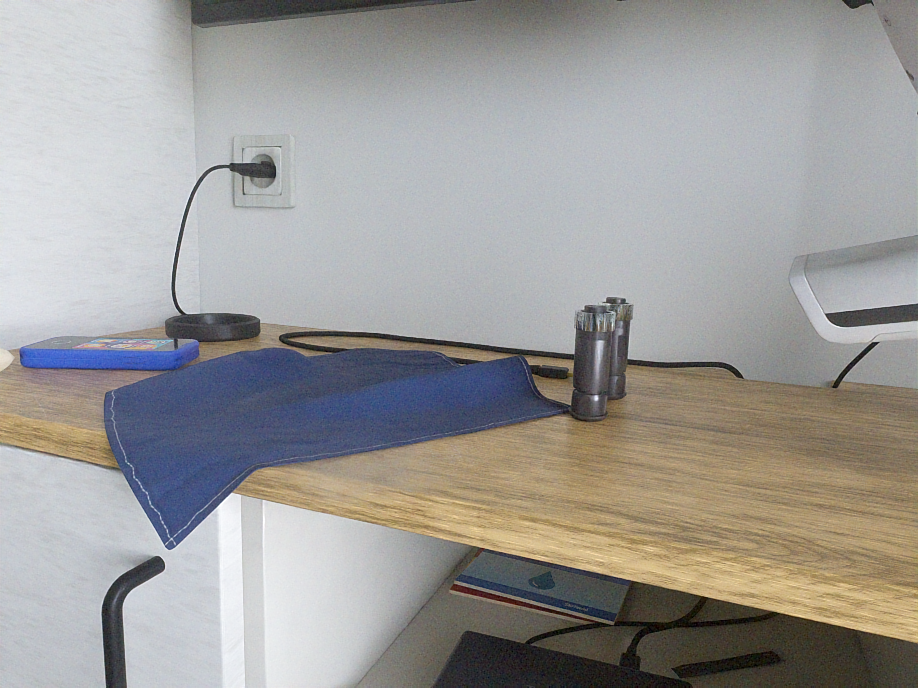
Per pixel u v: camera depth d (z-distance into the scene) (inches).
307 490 13.01
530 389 19.29
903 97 21.50
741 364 24.50
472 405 17.90
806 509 11.98
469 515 11.75
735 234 23.95
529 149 26.30
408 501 12.18
